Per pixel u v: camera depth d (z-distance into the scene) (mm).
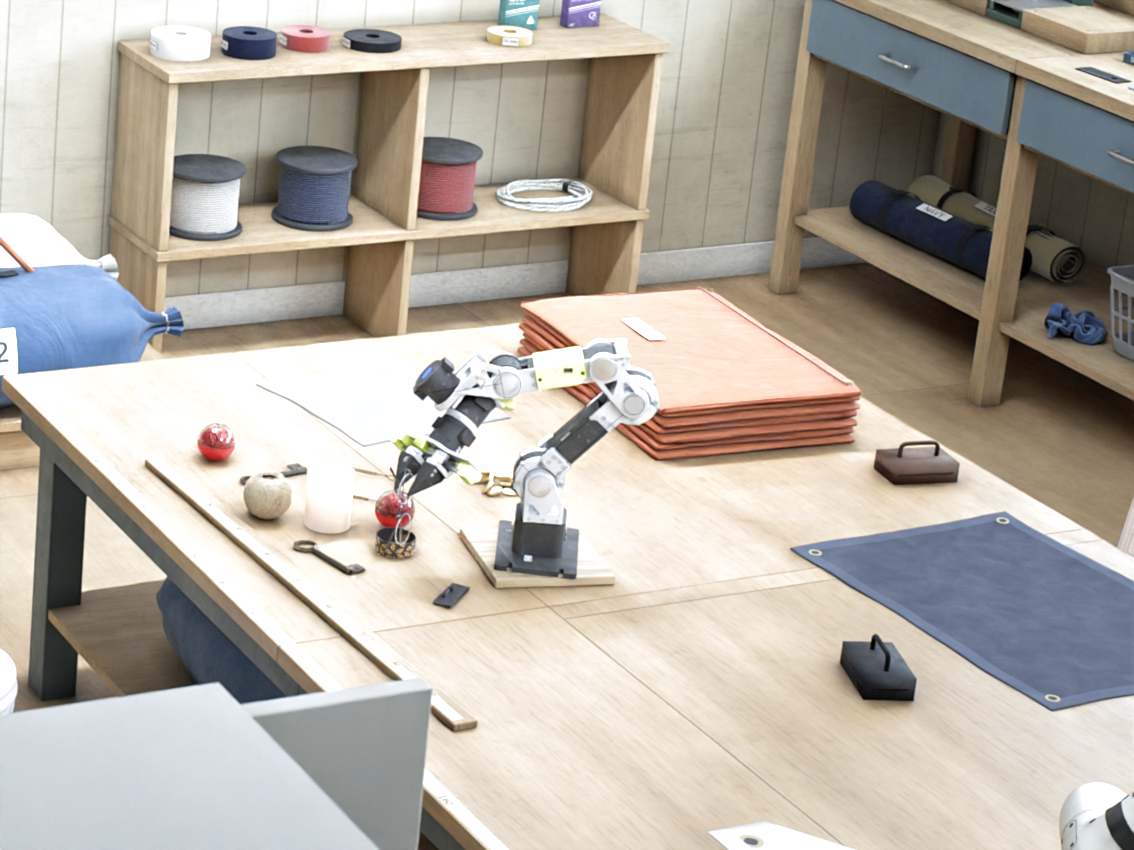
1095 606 4694
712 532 4891
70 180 7204
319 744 1302
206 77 6916
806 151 7852
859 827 3982
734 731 4225
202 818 1173
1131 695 4404
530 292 7841
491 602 4589
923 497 5083
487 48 7258
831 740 4215
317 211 7234
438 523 4865
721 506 4997
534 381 4623
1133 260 7562
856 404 5285
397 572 4675
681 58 7810
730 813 3999
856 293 8009
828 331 7705
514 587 4645
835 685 4382
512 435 5249
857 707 4318
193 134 7299
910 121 8180
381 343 5658
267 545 4716
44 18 7043
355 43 7163
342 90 7429
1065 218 7783
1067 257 7437
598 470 5118
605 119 7645
